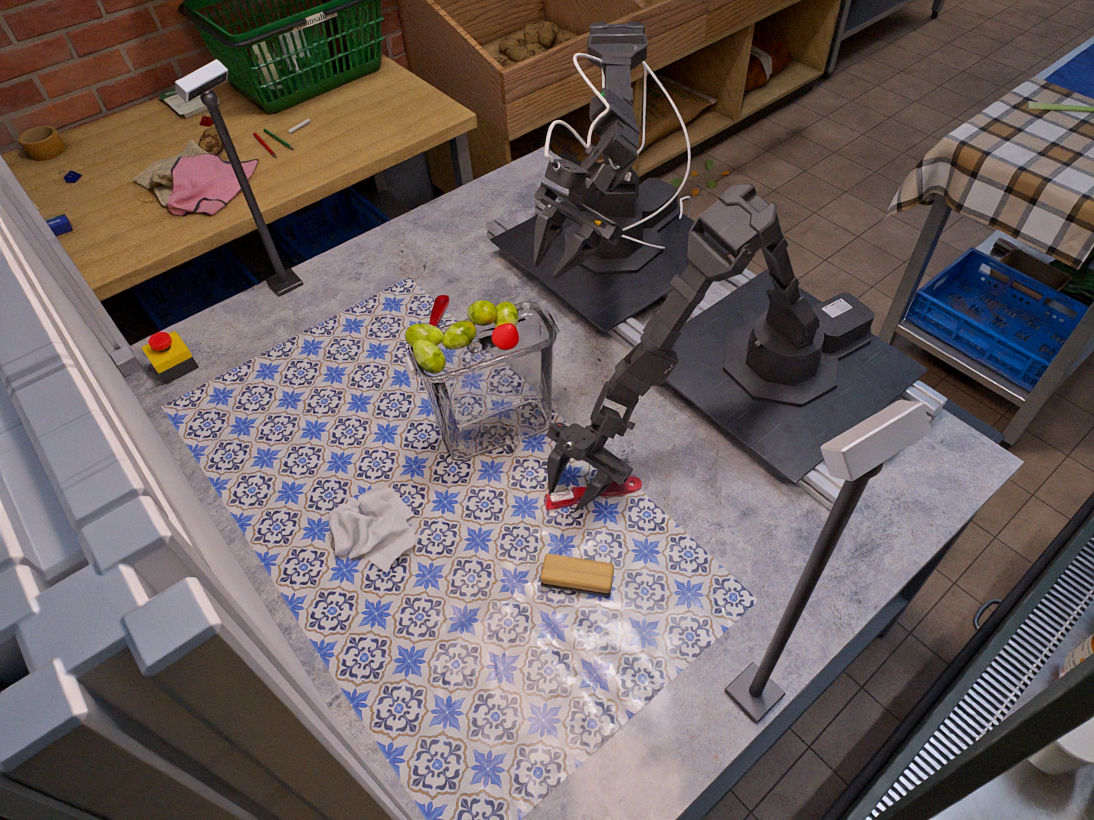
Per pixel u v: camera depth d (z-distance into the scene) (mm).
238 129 2040
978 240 2826
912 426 609
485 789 1004
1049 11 4001
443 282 1651
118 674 144
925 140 3258
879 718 1748
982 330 2116
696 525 1251
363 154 1948
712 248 1083
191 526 805
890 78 3600
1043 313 2244
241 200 1833
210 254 2381
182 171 1826
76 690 135
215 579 184
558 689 1084
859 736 1725
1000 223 1836
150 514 157
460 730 1052
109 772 145
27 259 264
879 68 3663
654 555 1217
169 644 139
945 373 2413
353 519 1220
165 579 160
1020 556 2000
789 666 1099
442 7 2568
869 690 1789
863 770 1406
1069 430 2258
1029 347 2189
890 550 1213
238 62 1965
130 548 152
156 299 2348
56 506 170
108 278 1661
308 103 2119
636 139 1152
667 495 1289
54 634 142
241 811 192
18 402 178
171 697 146
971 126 1865
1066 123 1867
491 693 1084
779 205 2992
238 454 1366
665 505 1277
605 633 1136
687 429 1378
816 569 767
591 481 1219
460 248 1724
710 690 1080
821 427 1316
